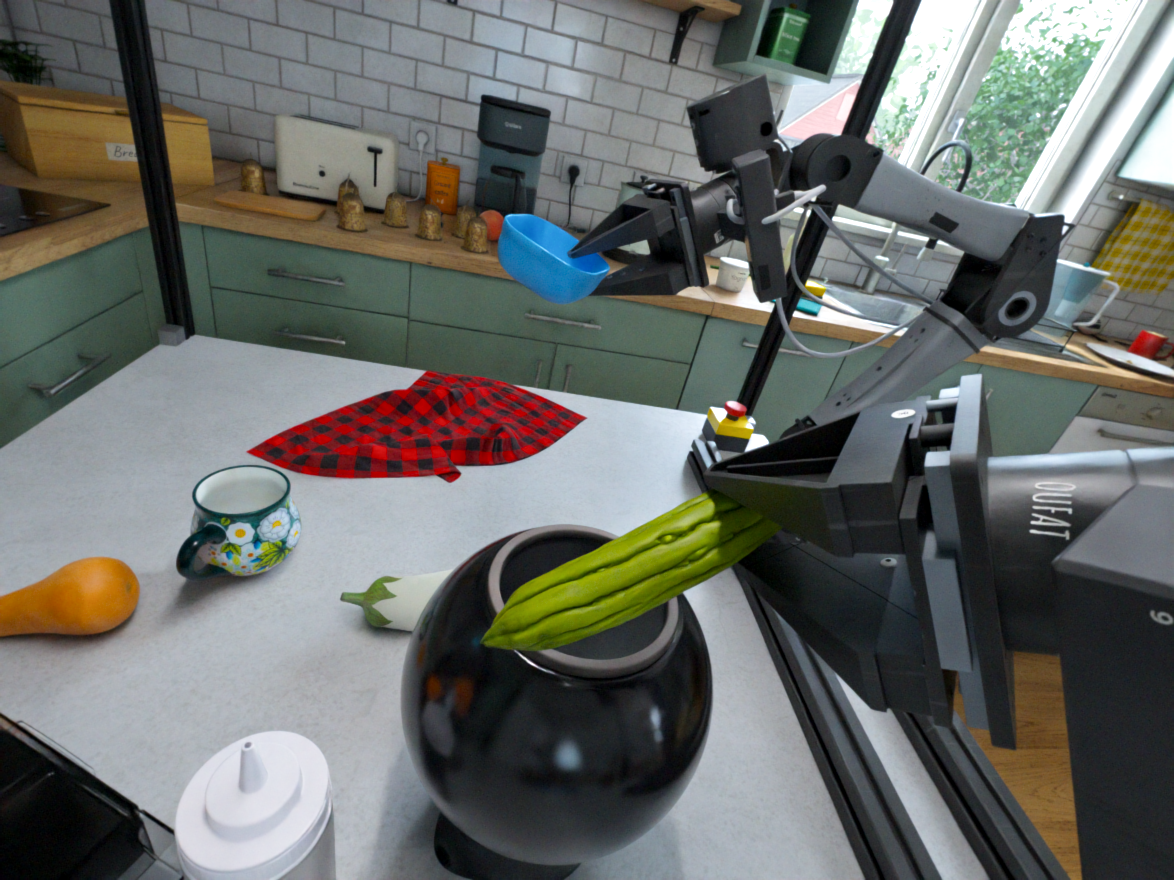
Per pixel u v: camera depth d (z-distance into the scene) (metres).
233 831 0.260
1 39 1.347
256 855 0.260
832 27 1.515
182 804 0.271
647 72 1.719
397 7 1.572
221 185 1.448
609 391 1.617
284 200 1.403
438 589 0.356
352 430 0.850
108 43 1.545
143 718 0.449
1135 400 1.844
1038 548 0.155
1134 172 1.980
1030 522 0.158
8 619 0.462
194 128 1.344
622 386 1.613
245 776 0.265
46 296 0.951
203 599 0.552
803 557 0.249
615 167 1.850
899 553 0.169
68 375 1.025
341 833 0.411
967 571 0.157
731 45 1.593
